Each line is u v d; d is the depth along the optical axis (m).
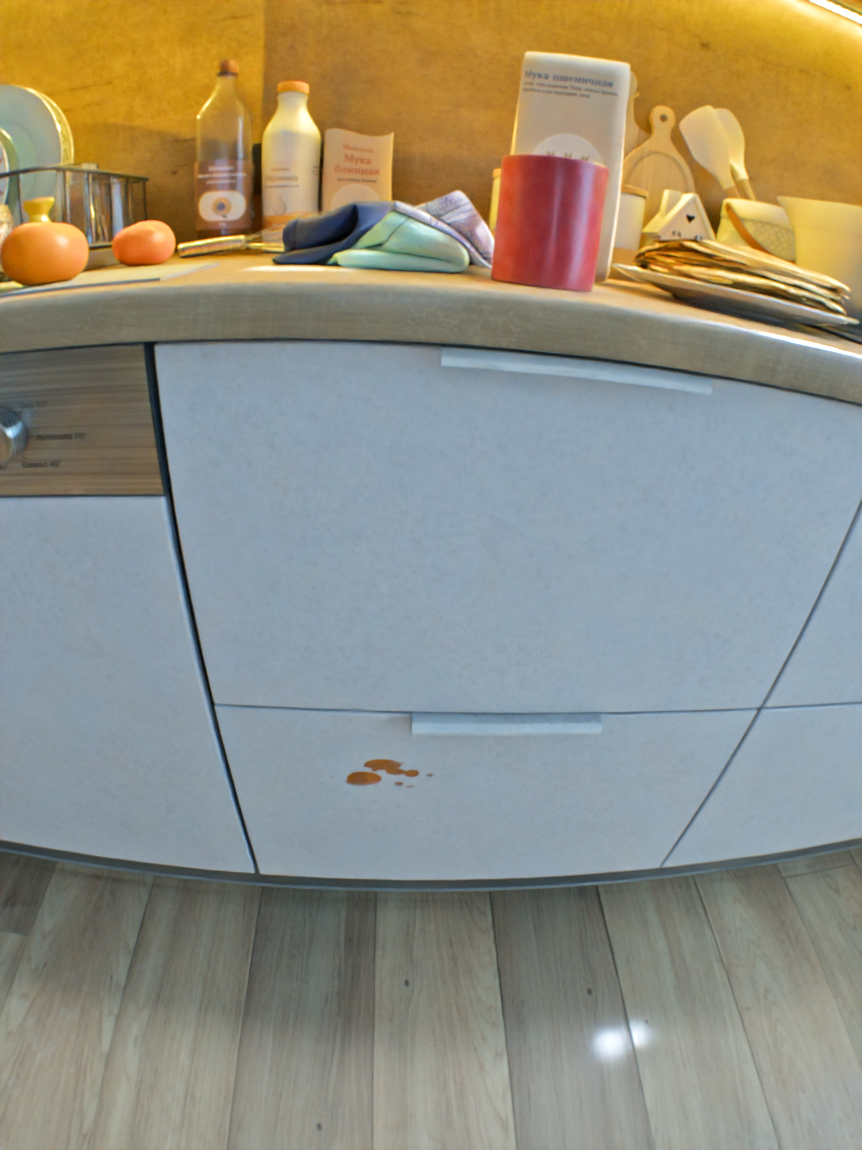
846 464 0.427
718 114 0.679
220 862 0.743
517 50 0.641
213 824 0.686
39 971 0.696
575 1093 0.629
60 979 0.694
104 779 0.634
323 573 0.476
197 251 0.654
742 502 0.448
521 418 0.406
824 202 0.502
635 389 0.394
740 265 0.416
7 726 0.581
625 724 0.597
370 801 0.658
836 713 0.614
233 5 0.582
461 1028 0.712
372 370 0.383
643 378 0.371
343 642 0.518
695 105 0.676
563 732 0.572
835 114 0.657
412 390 0.392
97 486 0.419
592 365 0.369
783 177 0.730
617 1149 0.558
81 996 0.679
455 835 0.707
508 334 0.351
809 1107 0.569
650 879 0.927
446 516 0.450
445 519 0.451
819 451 0.421
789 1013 0.700
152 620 0.498
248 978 0.752
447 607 0.500
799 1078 0.609
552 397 0.397
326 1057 0.664
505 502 0.444
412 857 0.737
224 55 0.627
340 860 0.738
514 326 0.348
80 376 0.368
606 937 0.838
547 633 0.520
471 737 0.597
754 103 0.664
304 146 0.644
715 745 0.629
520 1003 0.746
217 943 0.791
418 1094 0.628
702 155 0.683
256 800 0.655
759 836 0.771
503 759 0.621
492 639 0.522
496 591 0.492
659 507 0.450
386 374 0.385
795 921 0.839
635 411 0.403
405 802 0.661
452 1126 0.592
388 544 0.463
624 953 0.813
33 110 0.548
